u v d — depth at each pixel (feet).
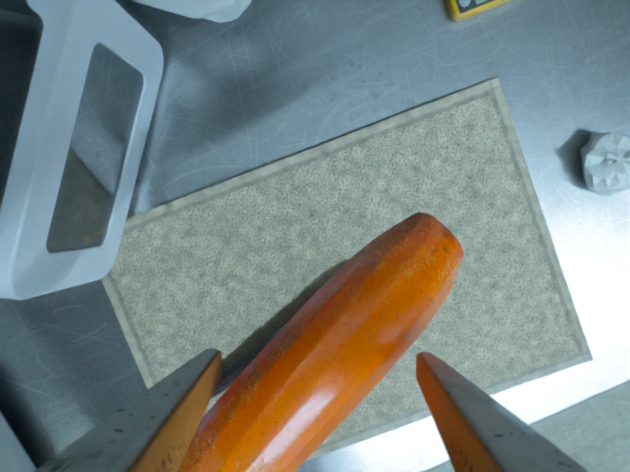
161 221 1.330
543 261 1.338
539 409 1.395
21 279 0.924
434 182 1.316
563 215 1.340
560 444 4.502
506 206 1.323
